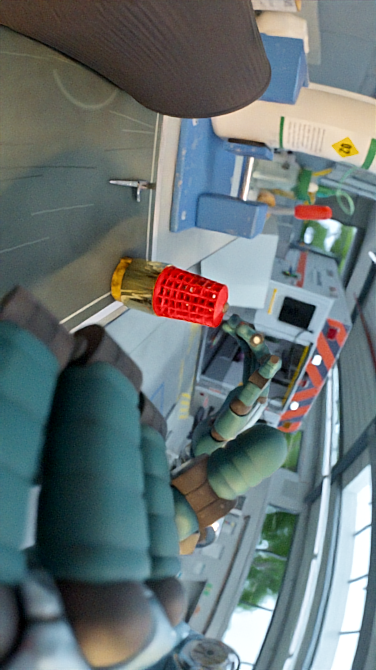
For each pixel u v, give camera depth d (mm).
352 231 33145
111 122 144
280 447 61
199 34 57
